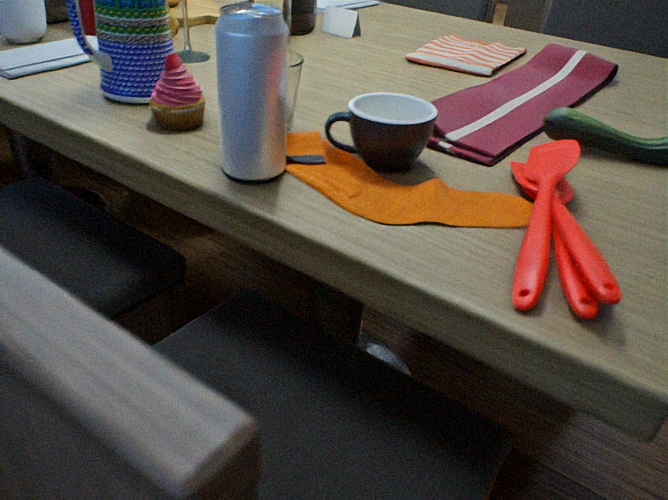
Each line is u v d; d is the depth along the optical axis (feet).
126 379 0.670
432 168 2.118
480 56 3.348
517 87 2.859
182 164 2.020
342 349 2.617
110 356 0.698
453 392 4.614
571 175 2.141
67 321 0.745
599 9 4.515
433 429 2.270
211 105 2.524
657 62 3.648
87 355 0.699
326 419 2.279
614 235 1.789
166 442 0.604
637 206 1.963
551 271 1.601
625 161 2.283
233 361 2.513
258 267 5.882
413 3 5.475
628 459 4.174
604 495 3.914
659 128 2.627
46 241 3.193
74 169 7.442
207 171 1.986
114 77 2.424
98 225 3.362
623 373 1.280
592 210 1.919
